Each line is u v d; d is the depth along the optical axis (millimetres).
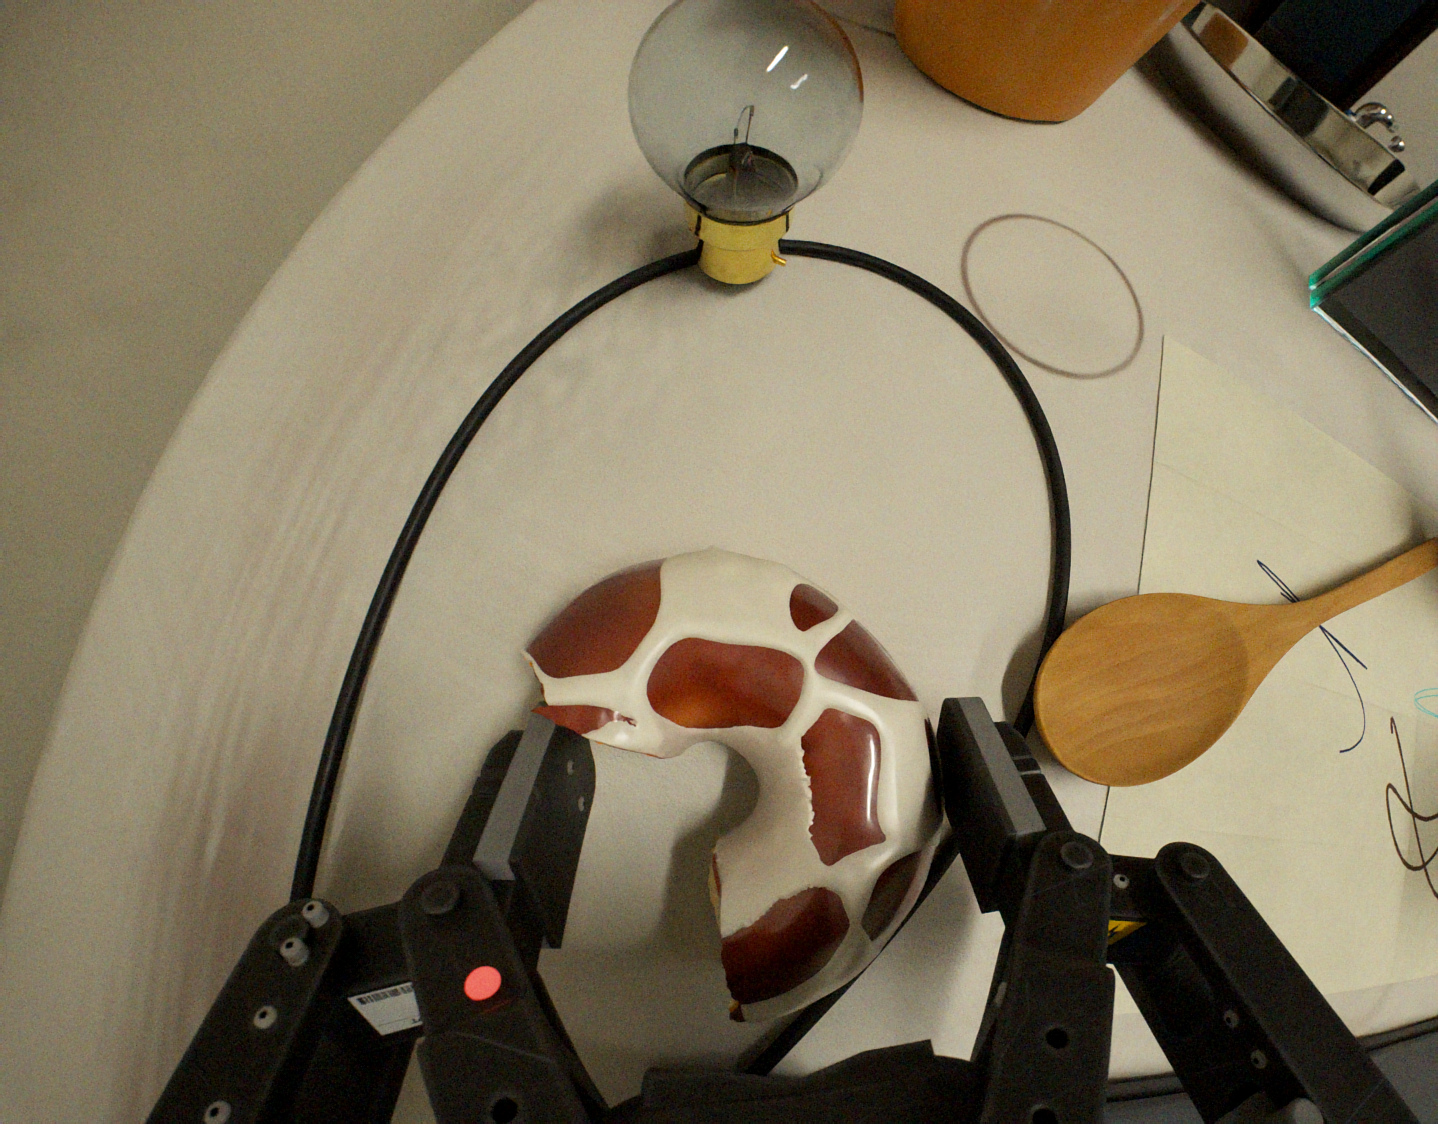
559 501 112
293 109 85
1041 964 62
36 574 56
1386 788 194
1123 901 83
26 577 54
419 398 102
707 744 116
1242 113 227
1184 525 177
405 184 105
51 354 51
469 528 103
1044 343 172
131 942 53
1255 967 70
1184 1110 118
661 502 122
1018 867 87
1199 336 202
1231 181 244
